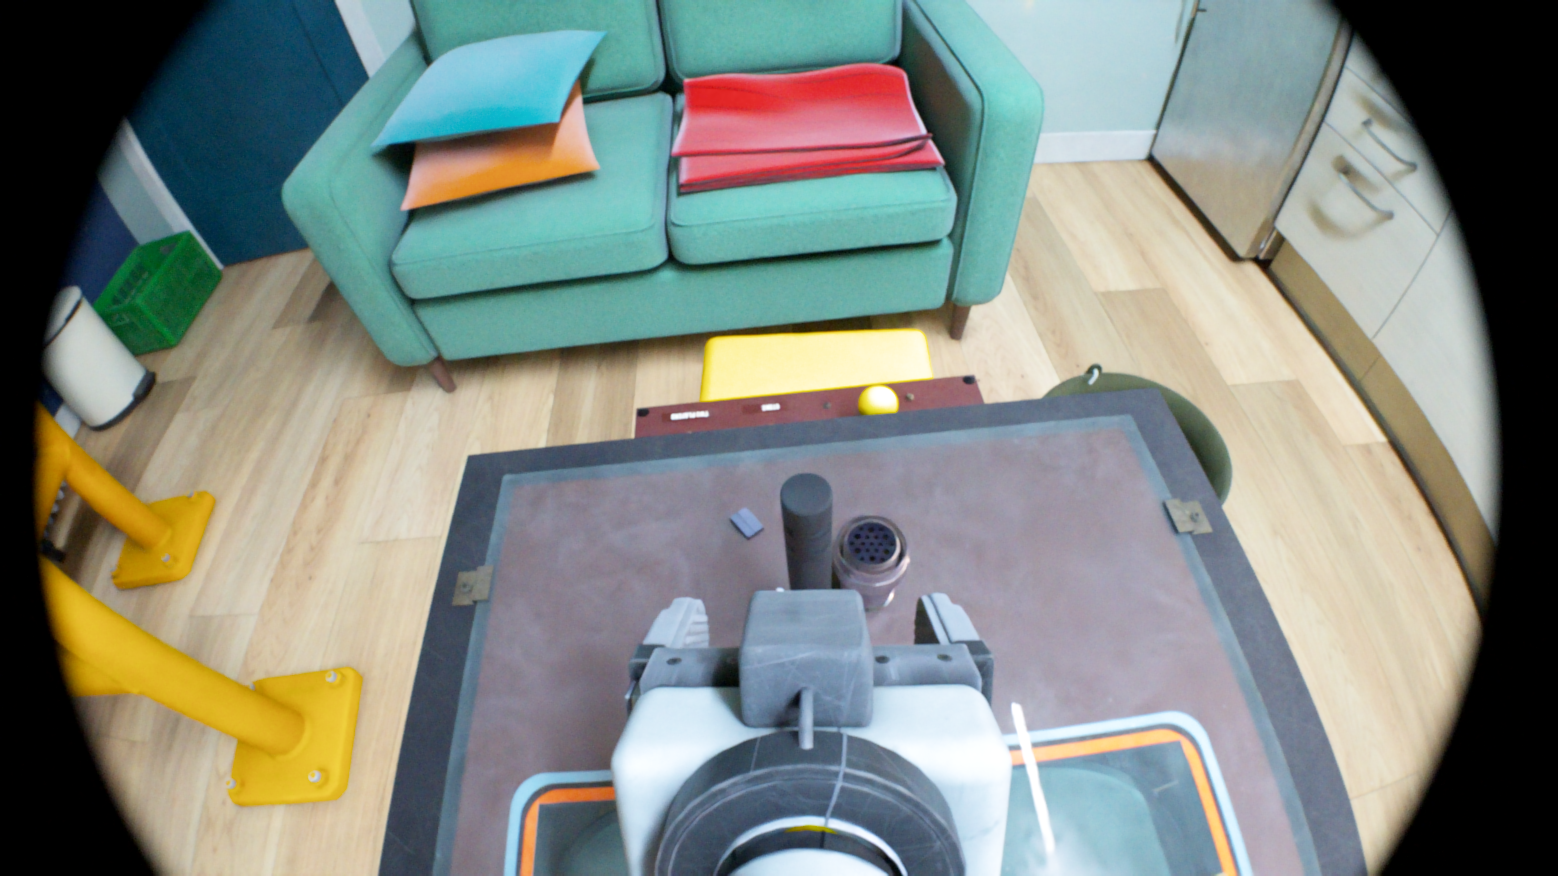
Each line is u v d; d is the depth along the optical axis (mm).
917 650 185
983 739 143
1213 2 1419
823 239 1146
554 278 1175
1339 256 1243
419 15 1245
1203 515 450
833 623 158
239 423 1513
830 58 1351
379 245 1138
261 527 1310
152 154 1606
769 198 1122
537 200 1158
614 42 1309
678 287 1247
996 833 143
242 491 1376
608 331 1326
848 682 147
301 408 1522
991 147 1031
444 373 1454
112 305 1699
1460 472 1032
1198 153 1623
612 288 1238
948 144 1148
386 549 1253
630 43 1313
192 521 1297
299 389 1565
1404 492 1140
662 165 1254
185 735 1036
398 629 1146
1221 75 1465
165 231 1829
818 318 1336
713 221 1115
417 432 1436
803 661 146
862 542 387
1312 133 1237
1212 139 1554
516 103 1042
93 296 1649
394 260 1136
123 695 1085
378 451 1412
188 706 785
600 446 535
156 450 1487
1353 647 977
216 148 1656
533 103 1043
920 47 1243
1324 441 1231
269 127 1639
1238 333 1429
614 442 536
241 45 1434
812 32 1304
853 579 383
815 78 1282
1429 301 1016
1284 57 1231
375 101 1175
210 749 1021
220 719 838
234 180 1749
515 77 1063
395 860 355
